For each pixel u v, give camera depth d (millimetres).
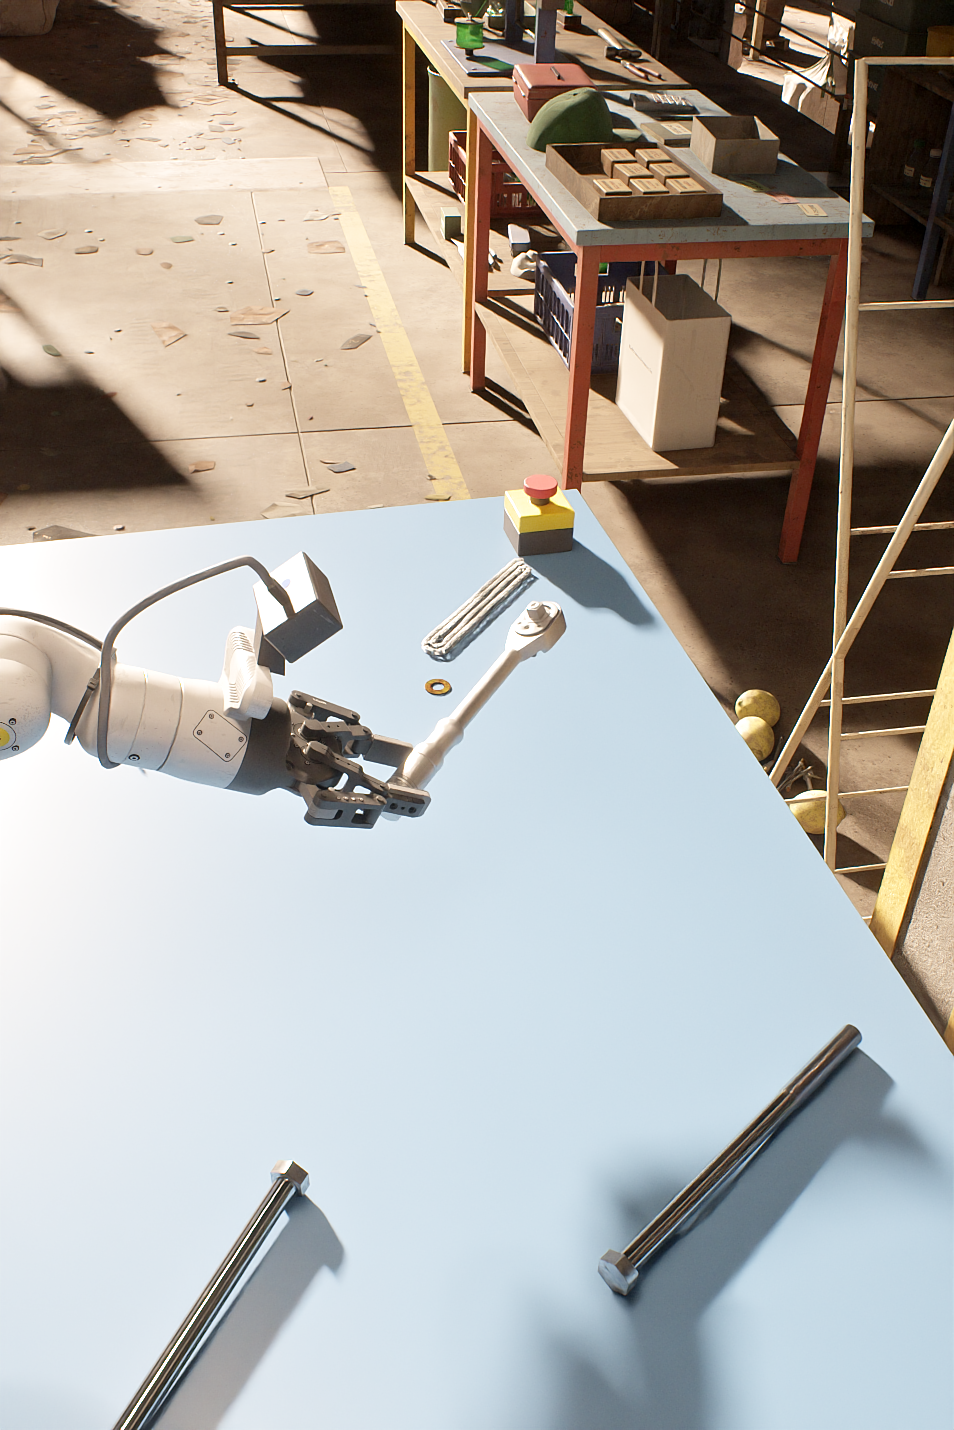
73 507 3230
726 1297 881
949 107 4961
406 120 4578
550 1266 896
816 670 2776
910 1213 934
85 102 6358
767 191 2781
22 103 6317
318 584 946
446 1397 824
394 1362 840
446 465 3458
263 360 3962
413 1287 881
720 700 2683
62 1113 980
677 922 1152
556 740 1347
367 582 1573
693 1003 1081
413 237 4819
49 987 1074
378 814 1015
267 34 7725
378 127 6121
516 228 4090
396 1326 859
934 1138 984
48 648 947
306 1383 828
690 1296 881
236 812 1248
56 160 5568
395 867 1196
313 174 5479
